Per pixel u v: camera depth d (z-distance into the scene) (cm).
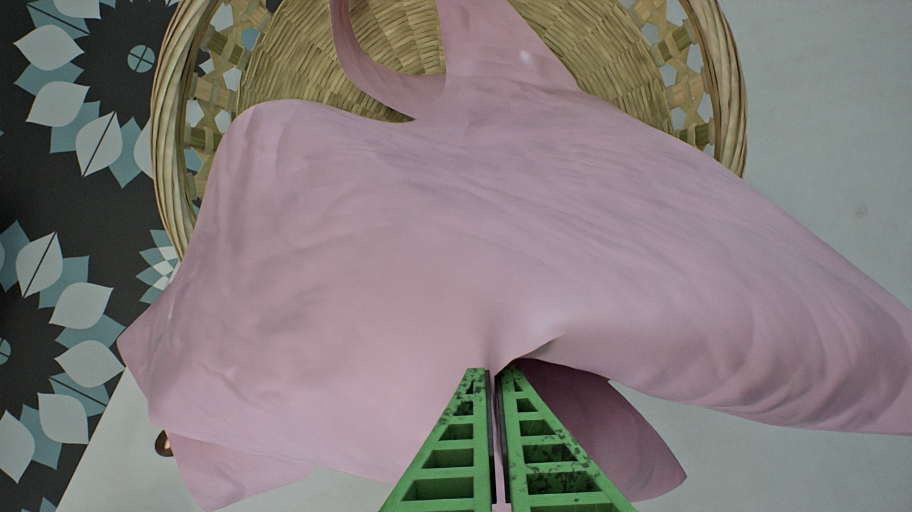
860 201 44.0
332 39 42.3
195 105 45.4
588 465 12.1
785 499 43.5
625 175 25.6
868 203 44.0
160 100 35.2
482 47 40.0
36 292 45.2
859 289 21.5
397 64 42.3
